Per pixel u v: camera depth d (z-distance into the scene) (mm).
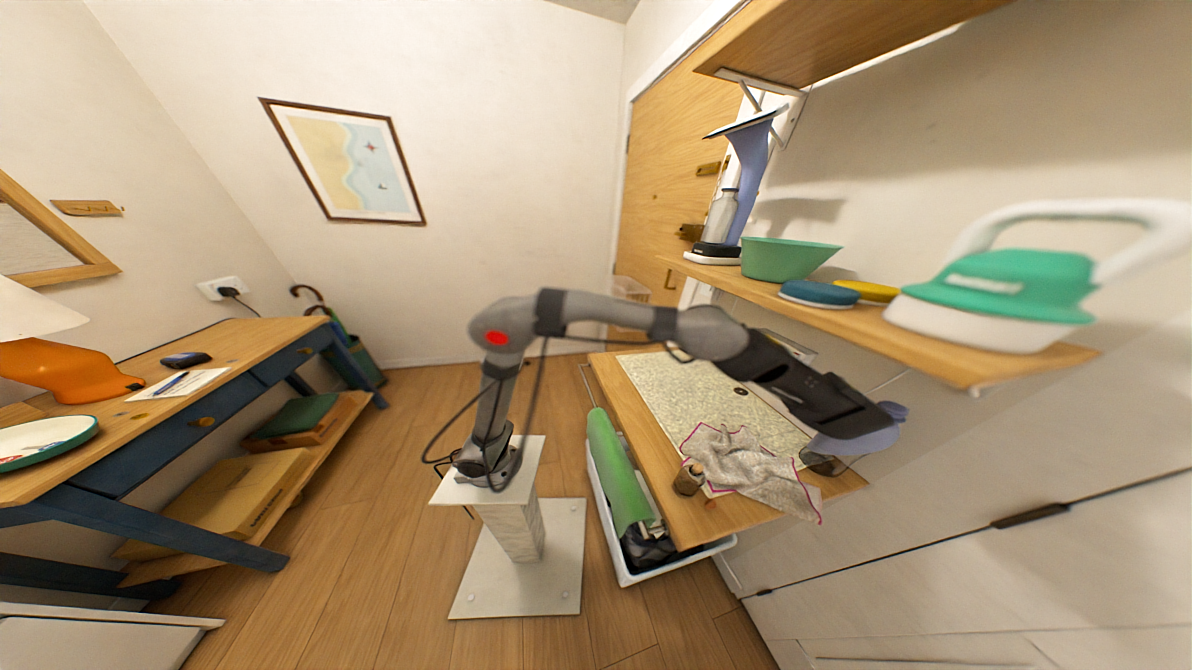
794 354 545
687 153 858
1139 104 240
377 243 1427
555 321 257
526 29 1084
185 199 1006
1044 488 310
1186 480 242
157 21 868
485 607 821
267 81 1000
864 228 442
